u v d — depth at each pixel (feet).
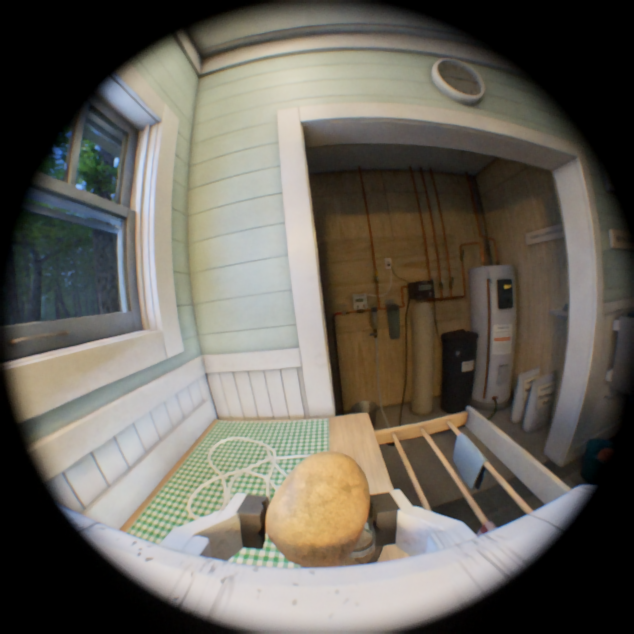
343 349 7.261
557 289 3.931
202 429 2.067
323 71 1.949
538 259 4.449
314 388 2.399
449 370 6.025
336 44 1.804
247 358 2.377
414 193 6.558
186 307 2.240
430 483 3.617
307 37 1.787
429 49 1.750
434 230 6.451
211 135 2.112
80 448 0.712
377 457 1.550
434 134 2.216
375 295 6.969
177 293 2.079
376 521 0.189
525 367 5.334
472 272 5.924
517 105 1.862
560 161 2.095
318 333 2.324
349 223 6.768
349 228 6.788
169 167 1.712
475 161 5.328
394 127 2.160
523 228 4.767
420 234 6.737
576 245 2.379
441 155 5.306
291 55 1.904
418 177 6.469
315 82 1.983
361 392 7.432
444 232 6.445
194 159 2.159
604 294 2.188
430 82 1.913
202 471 1.442
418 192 6.577
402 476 4.040
